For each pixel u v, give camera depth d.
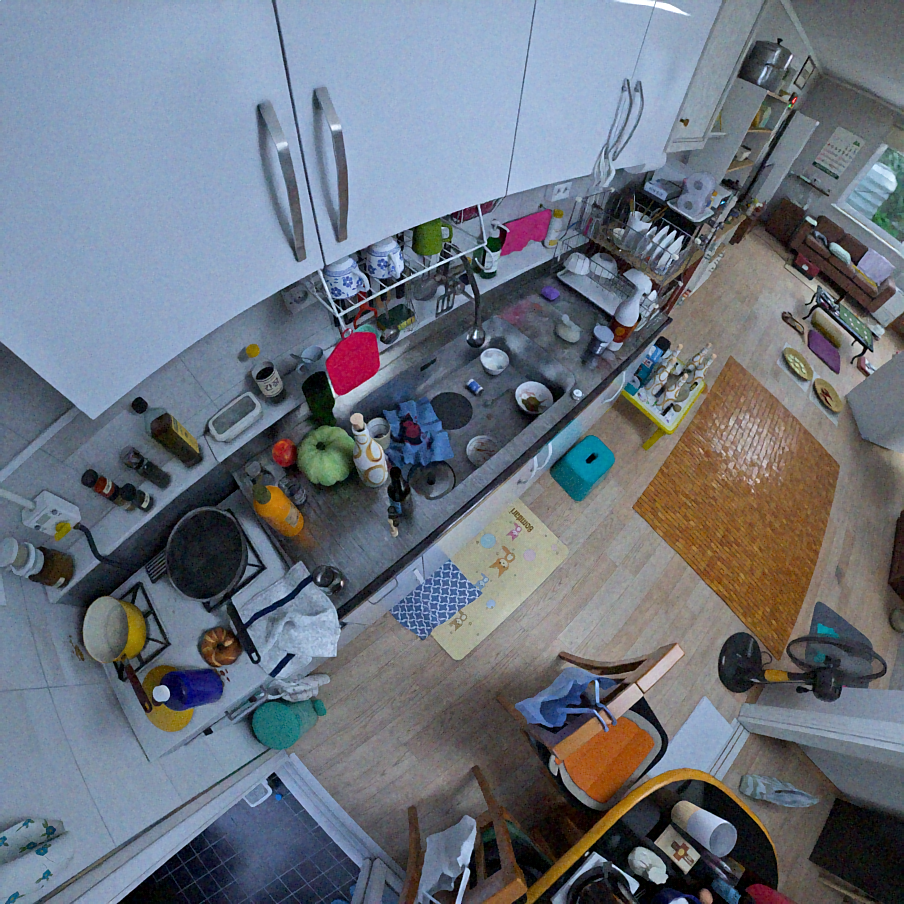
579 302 1.374
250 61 0.234
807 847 0.948
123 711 0.670
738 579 1.686
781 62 1.007
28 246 0.209
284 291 0.781
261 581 0.877
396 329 0.928
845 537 1.800
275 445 0.958
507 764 1.300
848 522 1.854
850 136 2.494
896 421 1.889
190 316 0.419
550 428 1.095
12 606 0.540
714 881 0.546
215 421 0.893
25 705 0.429
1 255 0.194
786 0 0.923
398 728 1.369
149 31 0.162
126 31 0.152
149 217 0.288
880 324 3.311
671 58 0.569
